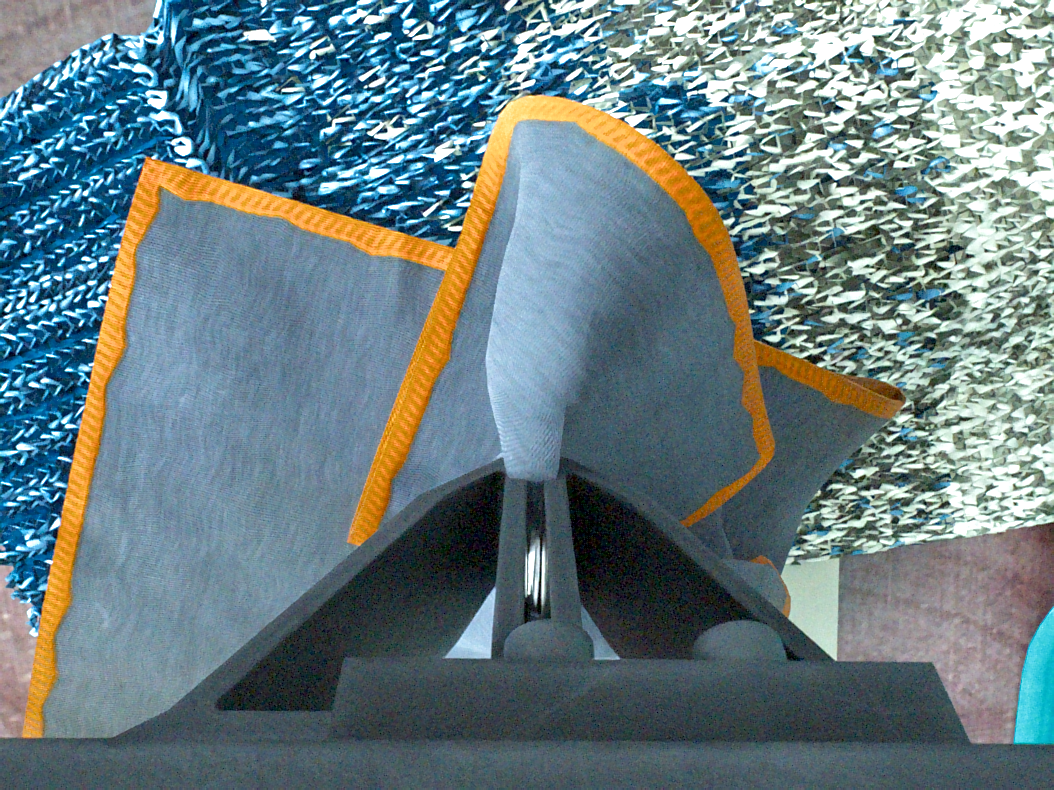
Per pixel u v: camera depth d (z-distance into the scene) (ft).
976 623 0.612
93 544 0.411
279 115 0.452
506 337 0.298
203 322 0.395
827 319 0.444
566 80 0.468
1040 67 0.431
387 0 0.445
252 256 0.394
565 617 0.184
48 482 0.416
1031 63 0.427
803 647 0.216
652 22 0.469
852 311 0.446
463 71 0.463
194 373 0.399
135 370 0.397
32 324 0.394
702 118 0.420
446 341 0.409
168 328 0.395
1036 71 0.434
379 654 0.260
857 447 0.485
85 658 0.426
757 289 0.437
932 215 0.444
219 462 0.410
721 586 0.233
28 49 0.462
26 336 0.394
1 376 0.400
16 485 0.415
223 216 0.393
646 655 0.285
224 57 0.438
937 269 0.450
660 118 0.418
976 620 0.611
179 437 0.405
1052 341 0.528
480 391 0.416
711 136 0.422
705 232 0.306
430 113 0.461
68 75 0.422
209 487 0.412
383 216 0.409
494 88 0.467
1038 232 0.449
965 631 0.612
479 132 0.467
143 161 0.439
